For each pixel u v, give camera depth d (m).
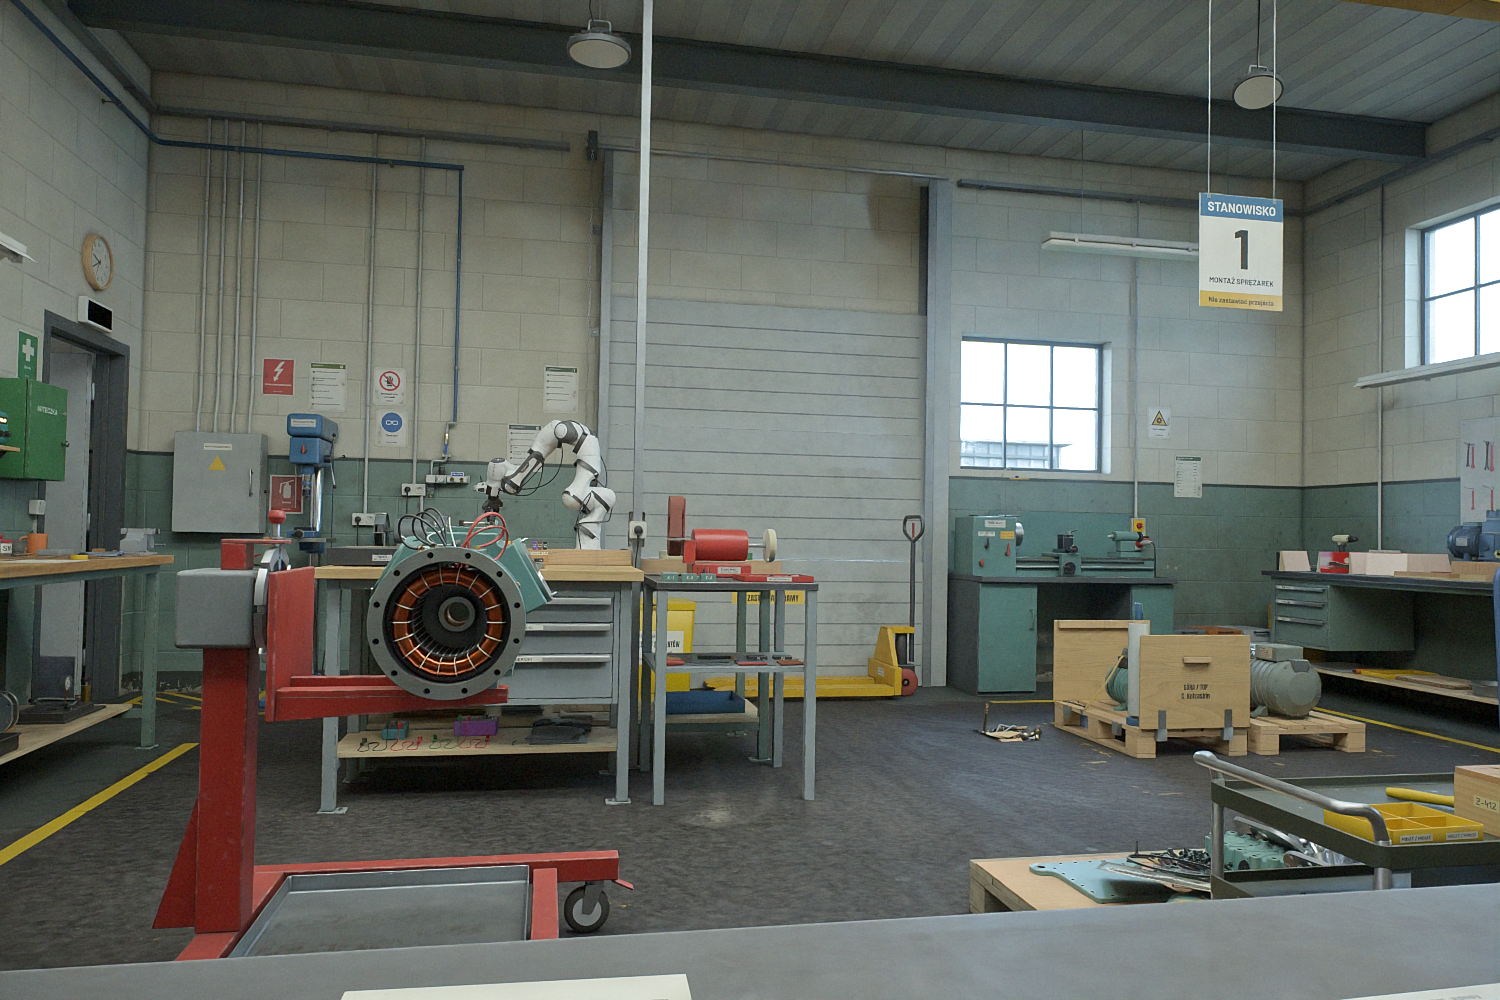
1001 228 7.354
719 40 5.761
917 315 7.160
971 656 6.718
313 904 2.376
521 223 6.689
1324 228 7.633
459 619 4.384
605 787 4.090
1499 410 6.193
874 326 7.096
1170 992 0.447
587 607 3.846
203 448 6.148
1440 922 0.536
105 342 5.707
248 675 2.100
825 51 5.869
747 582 3.923
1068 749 4.993
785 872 3.101
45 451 4.761
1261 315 7.757
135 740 4.813
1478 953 0.496
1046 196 7.429
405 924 2.266
